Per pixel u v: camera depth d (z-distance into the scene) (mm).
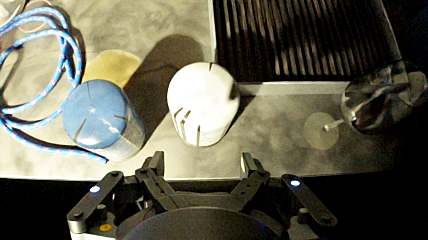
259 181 151
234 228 79
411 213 1309
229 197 129
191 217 82
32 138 434
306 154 447
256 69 473
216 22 493
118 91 318
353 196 1323
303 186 155
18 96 450
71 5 499
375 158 450
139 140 400
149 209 131
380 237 1275
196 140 381
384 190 1335
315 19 470
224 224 80
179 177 430
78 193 1275
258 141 449
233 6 467
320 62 483
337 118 464
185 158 438
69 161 428
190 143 422
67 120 307
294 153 446
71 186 1281
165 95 461
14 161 423
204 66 328
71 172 424
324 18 508
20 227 1215
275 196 168
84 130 304
